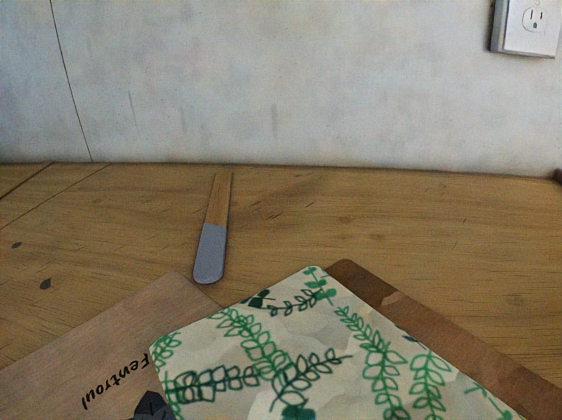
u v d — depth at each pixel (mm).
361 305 191
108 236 291
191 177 425
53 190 417
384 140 401
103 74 440
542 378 125
